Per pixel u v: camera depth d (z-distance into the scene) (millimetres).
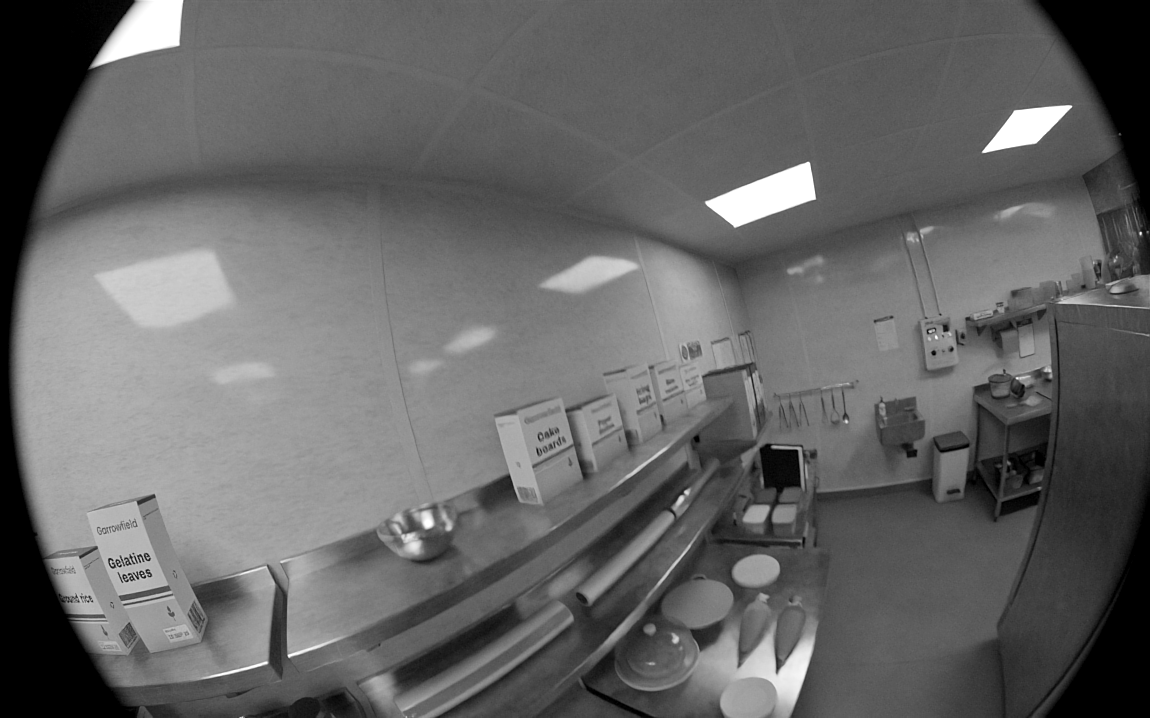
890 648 815
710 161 1013
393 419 635
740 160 1018
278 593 323
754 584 1061
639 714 635
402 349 679
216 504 302
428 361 723
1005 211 998
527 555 485
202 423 315
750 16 363
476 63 439
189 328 308
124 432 155
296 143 416
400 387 659
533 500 666
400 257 702
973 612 565
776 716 444
